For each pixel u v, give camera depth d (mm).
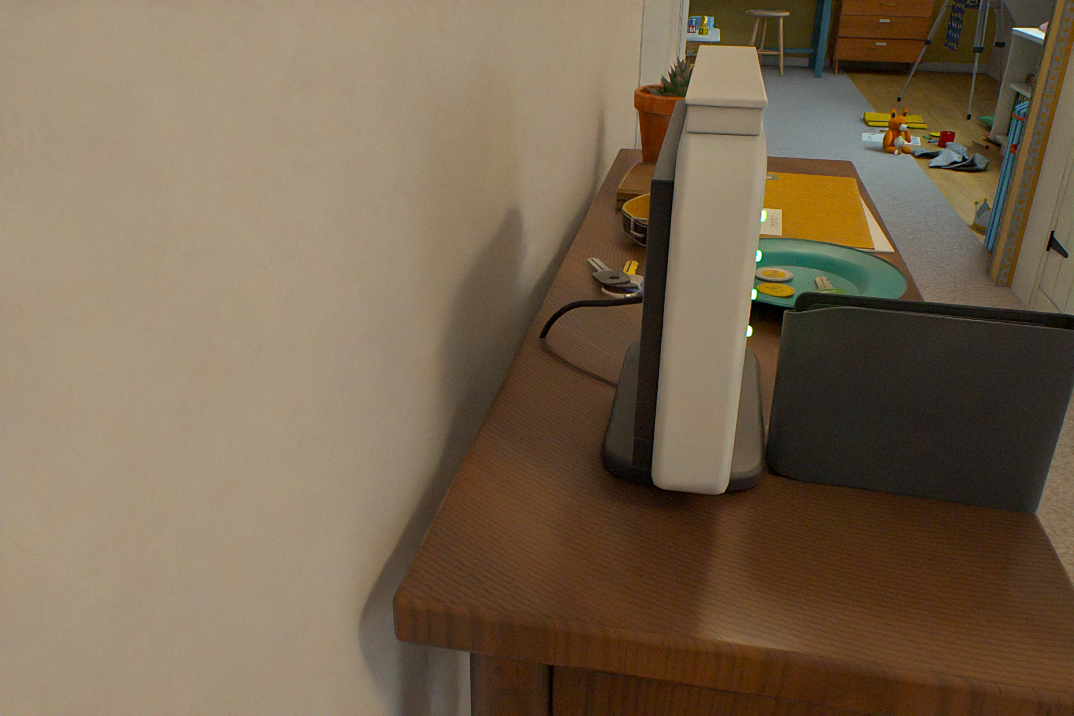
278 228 252
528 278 632
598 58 890
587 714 386
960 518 373
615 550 351
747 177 304
